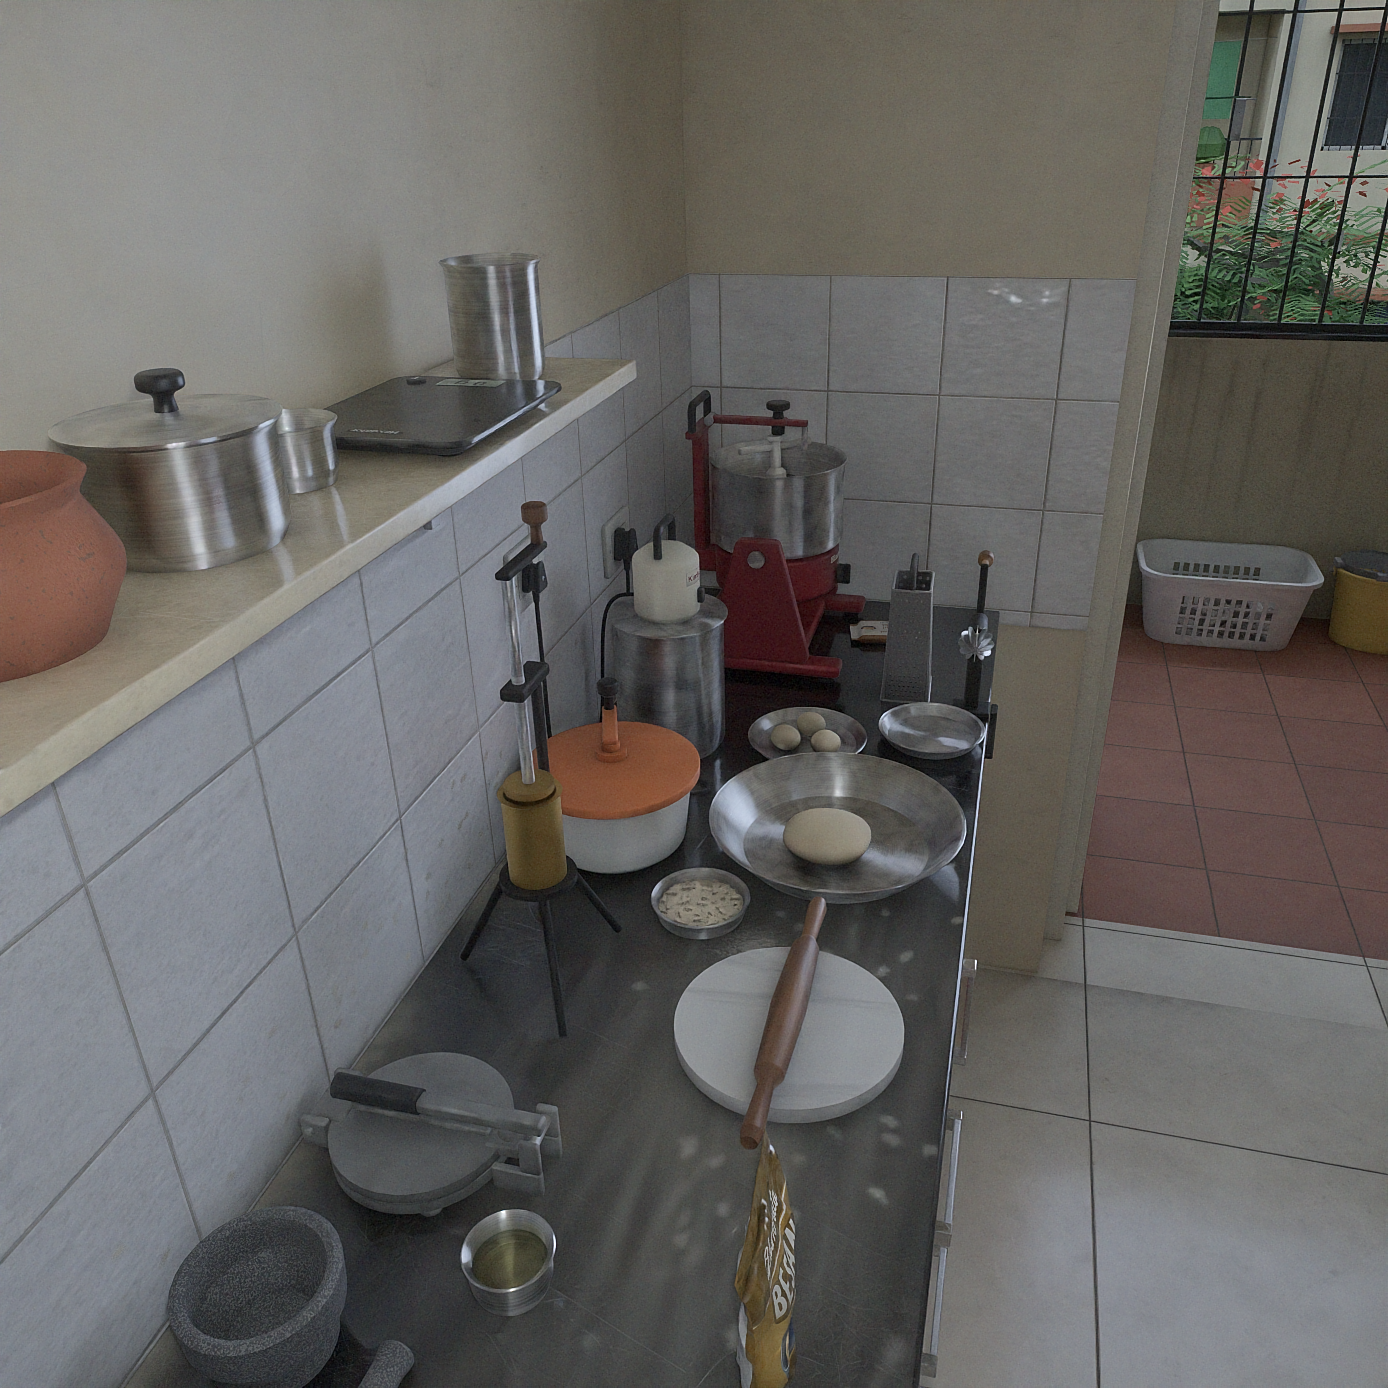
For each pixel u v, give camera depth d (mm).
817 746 1723
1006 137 1863
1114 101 1803
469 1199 1051
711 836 1558
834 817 1498
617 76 1661
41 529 553
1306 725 3540
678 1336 930
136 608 645
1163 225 1971
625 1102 1148
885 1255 990
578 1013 1262
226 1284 930
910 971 1310
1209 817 3107
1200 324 3966
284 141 953
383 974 1248
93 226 769
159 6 806
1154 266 2002
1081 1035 2403
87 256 767
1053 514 2108
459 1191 1029
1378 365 3829
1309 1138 2156
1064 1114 2219
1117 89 1795
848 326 2054
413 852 1286
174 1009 921
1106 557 2248
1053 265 1929
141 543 679
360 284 1081
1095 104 1811
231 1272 934
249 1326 922
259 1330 919
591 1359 915
